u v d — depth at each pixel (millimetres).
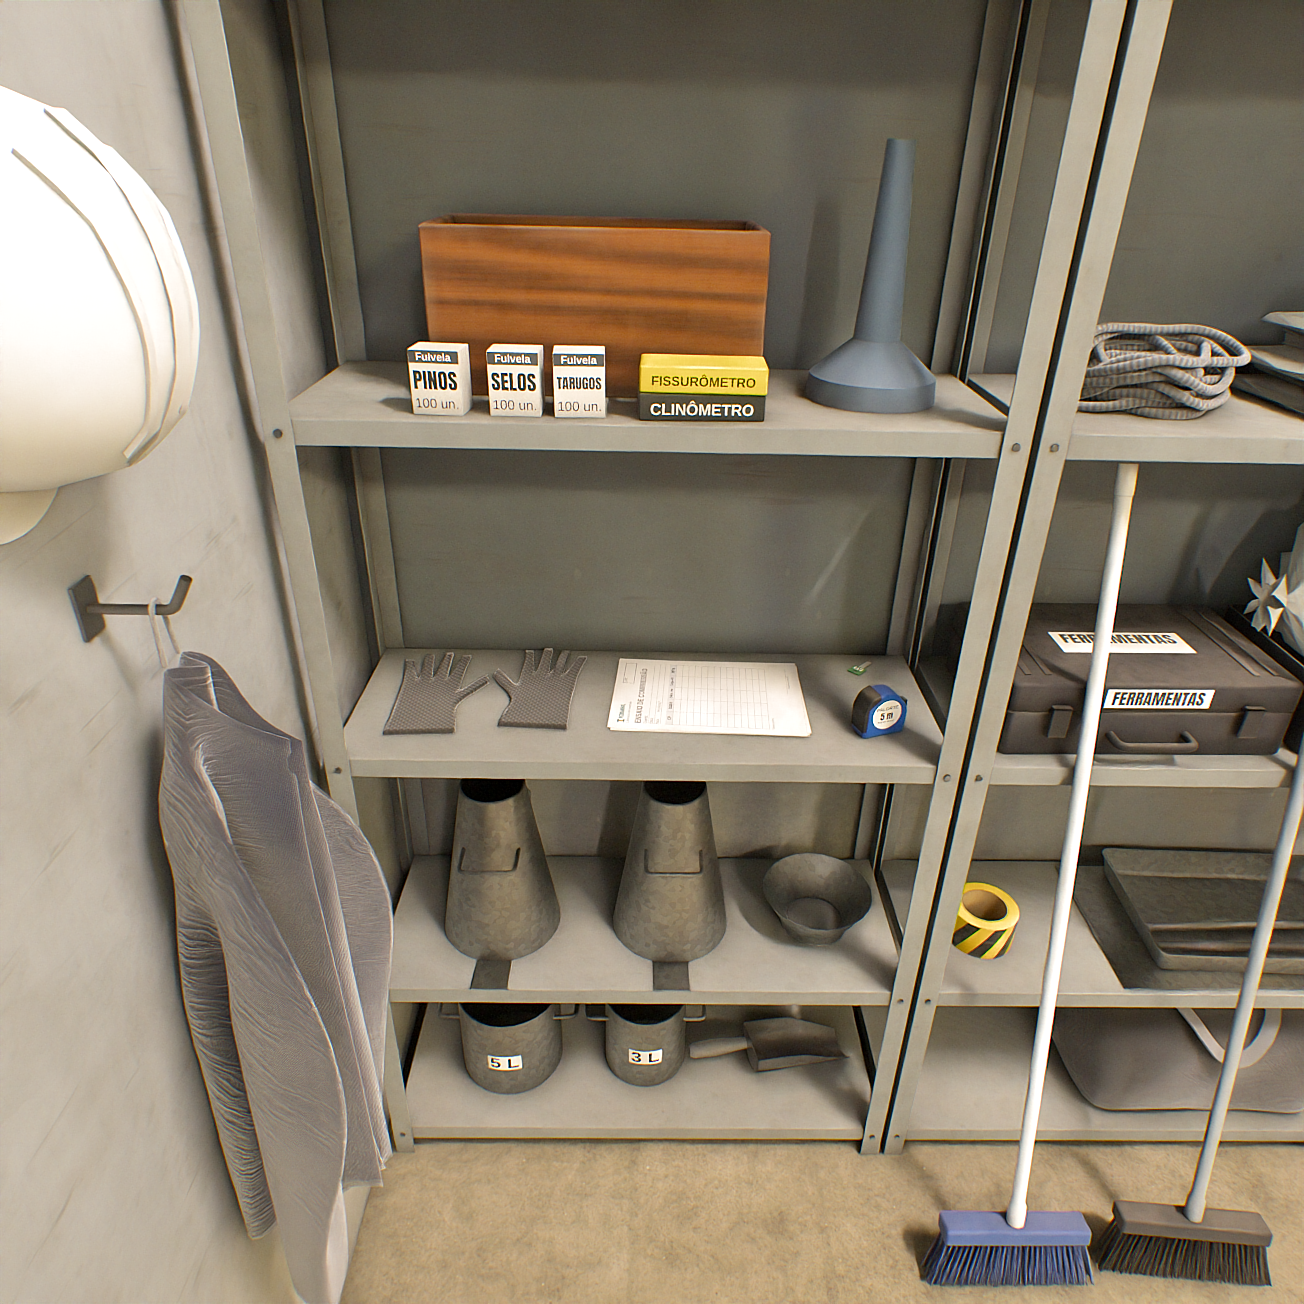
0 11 676
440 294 1129
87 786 796
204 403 996
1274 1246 1609
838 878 1704
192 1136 993
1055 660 1351
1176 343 1250
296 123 1226
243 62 1078
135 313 589
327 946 969
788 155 1250
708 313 1148
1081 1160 1738
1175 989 1556
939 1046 1870
